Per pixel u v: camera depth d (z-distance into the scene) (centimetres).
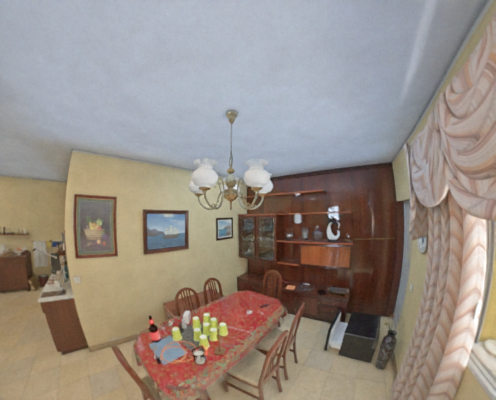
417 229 91.2
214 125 128.9
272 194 310.6
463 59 23.7
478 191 22.3
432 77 44.3
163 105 93.5
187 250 249.8
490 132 14.1
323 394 82.8
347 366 110.9
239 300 191.2
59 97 52.3
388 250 199.0
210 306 172.9
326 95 86.7
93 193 147.2
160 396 58.5
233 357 92.1
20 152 87.0
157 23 36.5
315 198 284.3
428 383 30.8
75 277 114.8
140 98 81.2
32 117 54.3
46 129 73.9
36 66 27.7
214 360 87.6
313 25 41.0
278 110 108.5
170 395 52.0
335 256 224.7
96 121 91.1
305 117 115.8
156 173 218.6
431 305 57.3
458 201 31.5
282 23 42.1
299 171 290.2
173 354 87.2
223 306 174.9
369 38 39.7
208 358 89.2
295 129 136.6
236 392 96.4
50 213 228.8
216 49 55.7
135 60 51.8
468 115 20.7
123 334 141.6
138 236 190.6
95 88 59.5
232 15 38.8
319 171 281.1
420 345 53.2
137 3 25.8
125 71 56.4
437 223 65.0
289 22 41.3
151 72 62.6
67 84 47.0
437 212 65.5
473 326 22.9
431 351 38.3
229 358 90.7
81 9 19.1
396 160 177.7
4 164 95.8
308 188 293.5
